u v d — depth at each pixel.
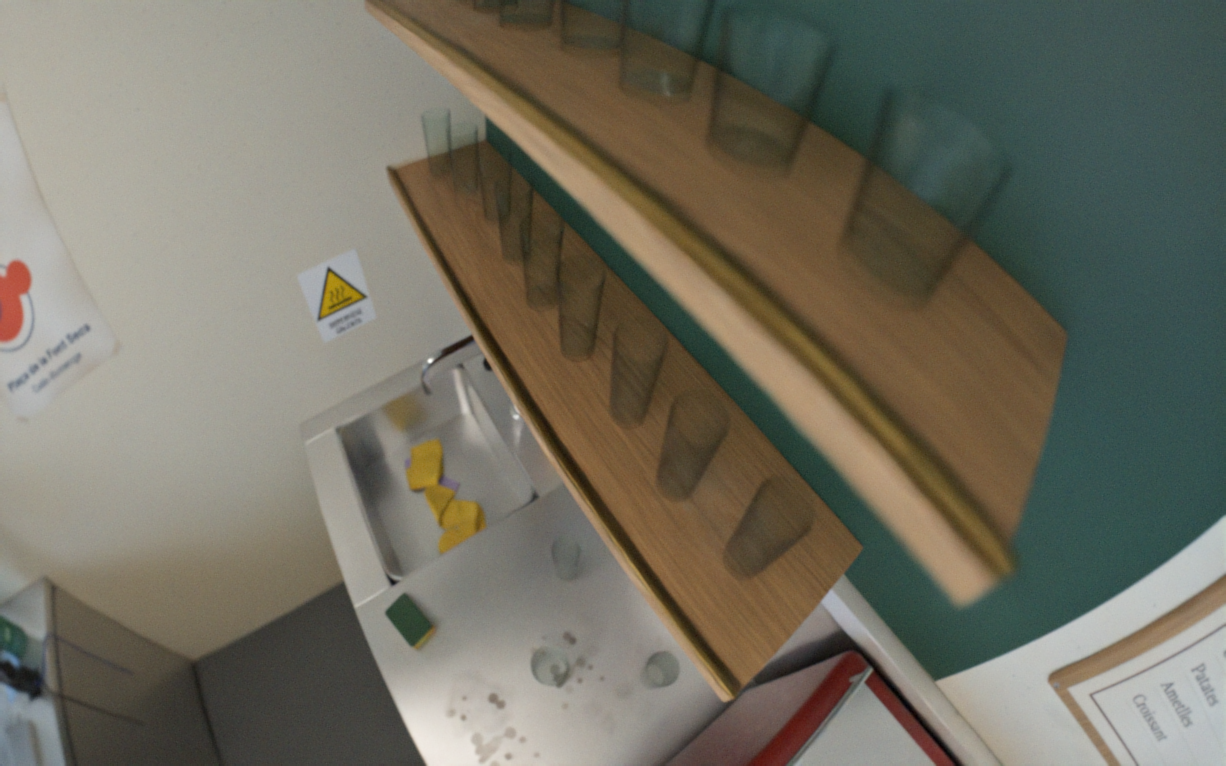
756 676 0.830
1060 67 0.184
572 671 0.829
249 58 0.529
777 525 0.505
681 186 0.258
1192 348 0.154
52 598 0.515
